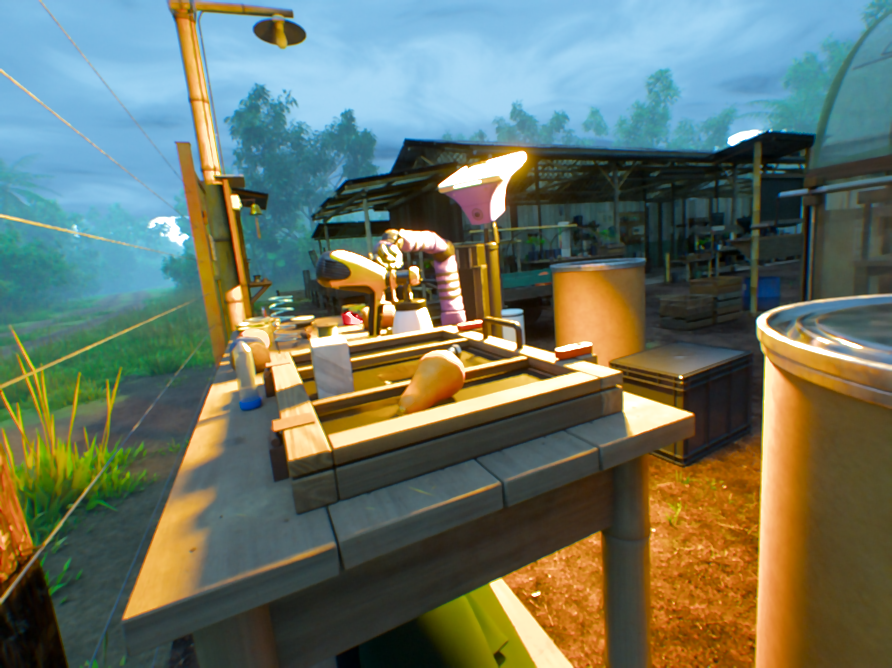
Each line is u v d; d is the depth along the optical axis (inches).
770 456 20.32
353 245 725.75
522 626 35.28
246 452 20.93
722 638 41.66
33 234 1736.86
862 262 90.97
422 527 14.86
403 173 303.72
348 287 42.42
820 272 96.97
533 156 307.77
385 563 16.80
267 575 12.60
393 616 17.21
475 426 18.32
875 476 14.32
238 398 30.20
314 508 15.37
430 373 21.01
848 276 266.02
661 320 185.46
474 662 27.00
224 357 45.87
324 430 19.58
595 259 292.19
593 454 18.07
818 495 16.66
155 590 12.11
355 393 22.22
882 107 1115.54
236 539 14.12
